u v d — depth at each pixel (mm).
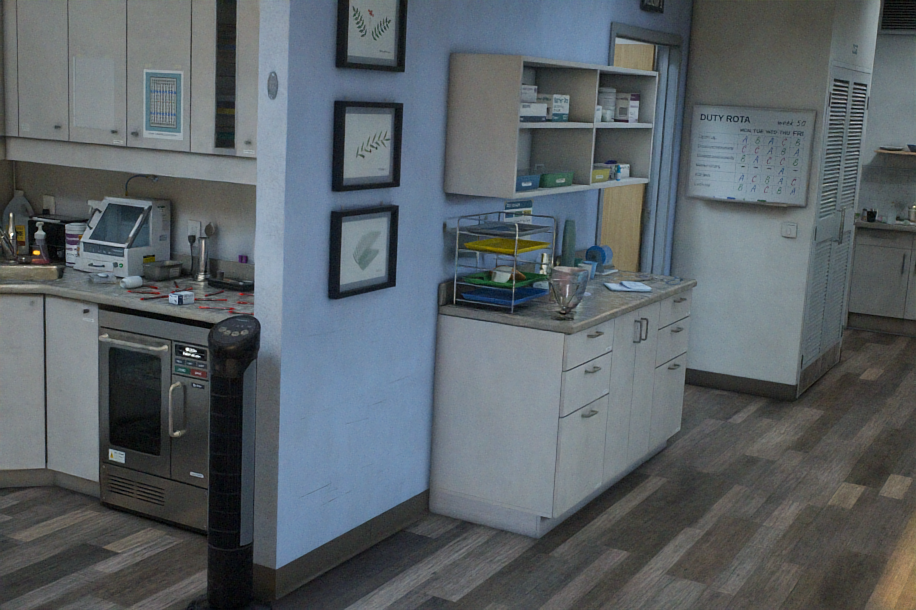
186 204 5281
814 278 7402
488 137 4669
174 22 4742
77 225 5344
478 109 4674
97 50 4965
